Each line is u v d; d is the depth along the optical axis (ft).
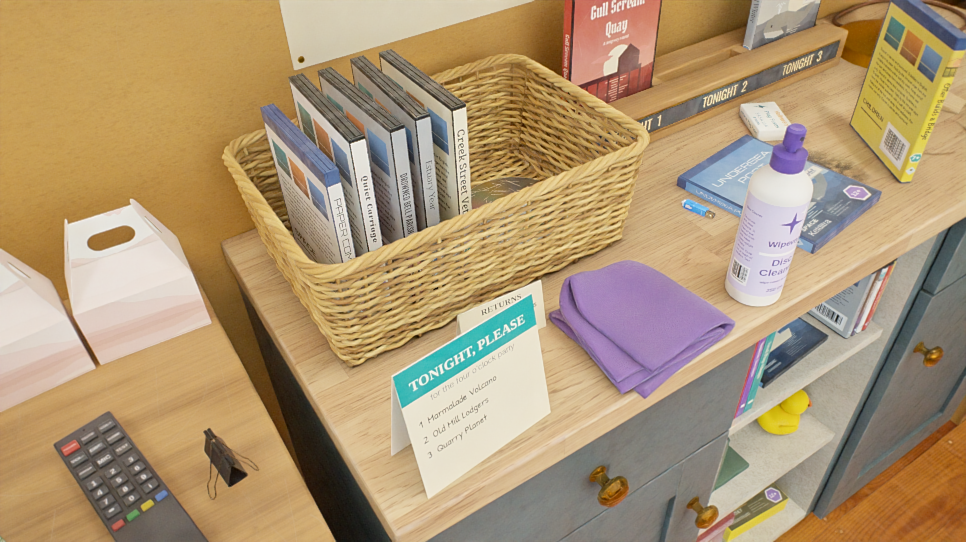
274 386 3.095
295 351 2.196
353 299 1.927
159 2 2.098
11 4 1.907
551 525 2.301
